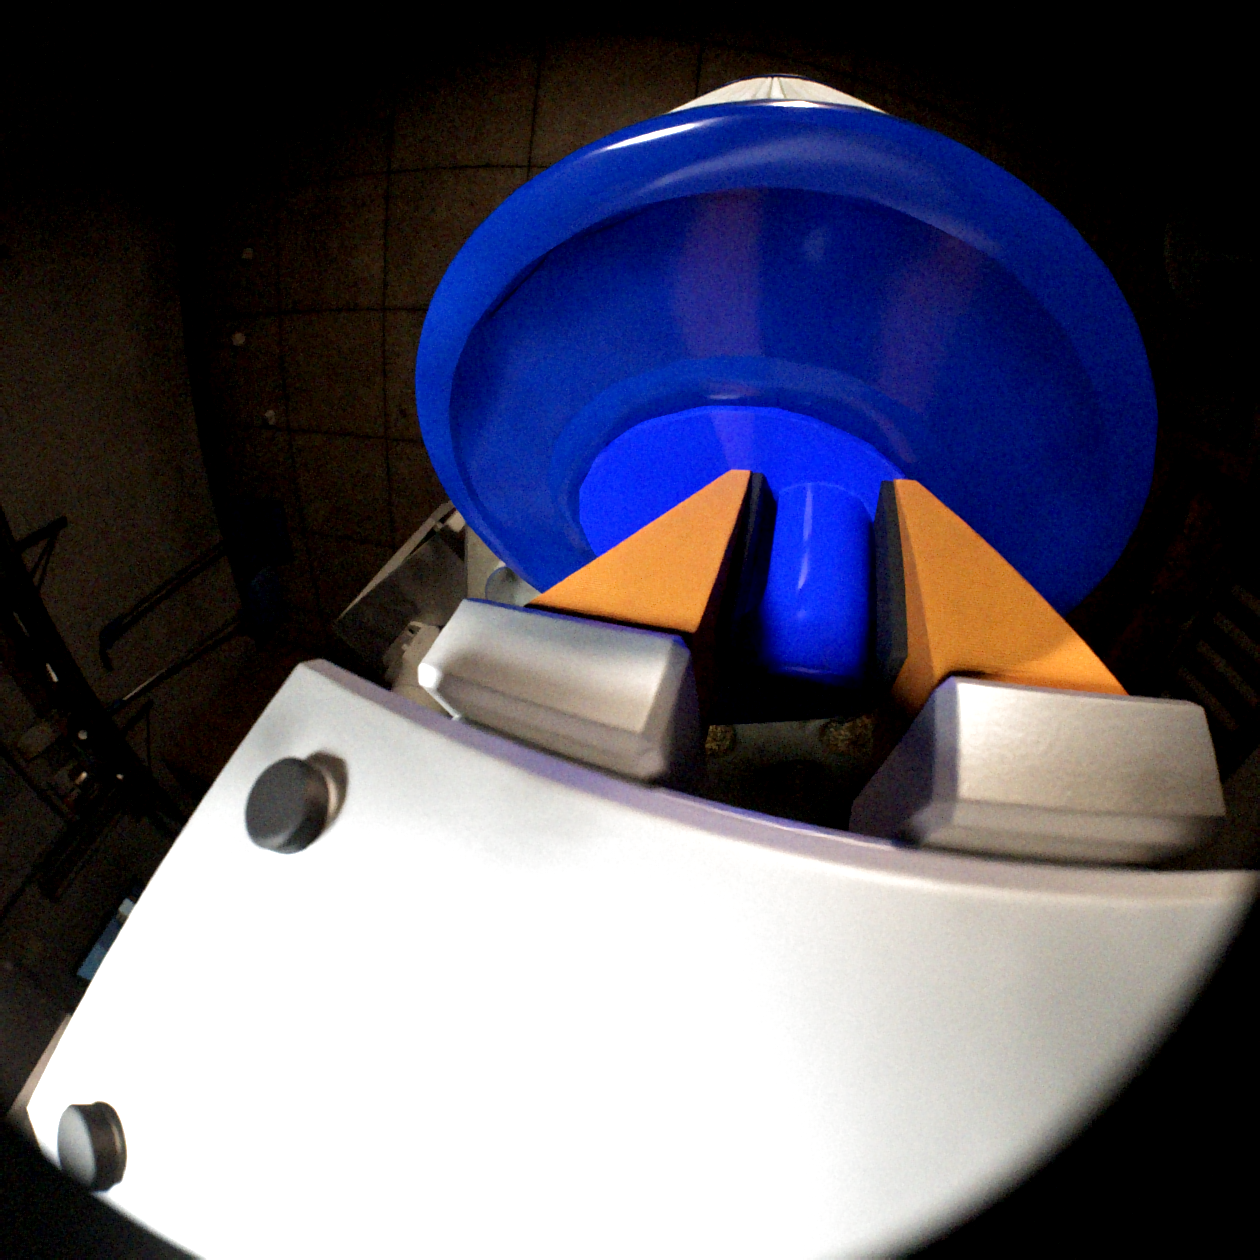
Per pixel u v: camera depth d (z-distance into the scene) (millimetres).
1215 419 541
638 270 52
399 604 822
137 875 1123
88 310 822
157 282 1024
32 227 563
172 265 1055
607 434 78
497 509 117
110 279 856
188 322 1195
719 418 64
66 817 858
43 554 752
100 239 772
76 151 575
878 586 55
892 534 52
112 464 1044
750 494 66
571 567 128
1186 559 610
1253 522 466
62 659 699
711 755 706
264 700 1662
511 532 124
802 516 64
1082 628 865
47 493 833
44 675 806
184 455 1340
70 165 581
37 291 649
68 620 939
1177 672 745
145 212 877
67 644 936
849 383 52
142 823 1192
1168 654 798
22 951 564
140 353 1050
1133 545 707
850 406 54
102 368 929
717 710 73
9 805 668
